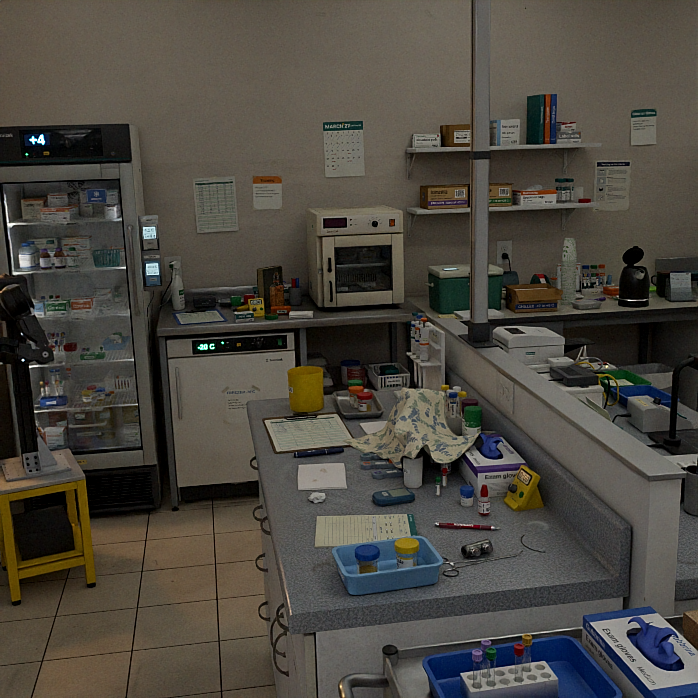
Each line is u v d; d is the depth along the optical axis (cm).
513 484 197.9
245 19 442.7
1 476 344.9
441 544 179.9
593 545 174.7
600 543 171.4
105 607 338.3
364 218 423.0
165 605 338.5
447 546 178.9
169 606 337.6
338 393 284.2
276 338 415.6
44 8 426.7
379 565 171.2
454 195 458.7
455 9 458.3
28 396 344.0
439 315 429.5
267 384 419.7
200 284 468.1
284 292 458.4
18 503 440.5
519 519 190.6
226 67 446.2
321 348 486.6
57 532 349.0
